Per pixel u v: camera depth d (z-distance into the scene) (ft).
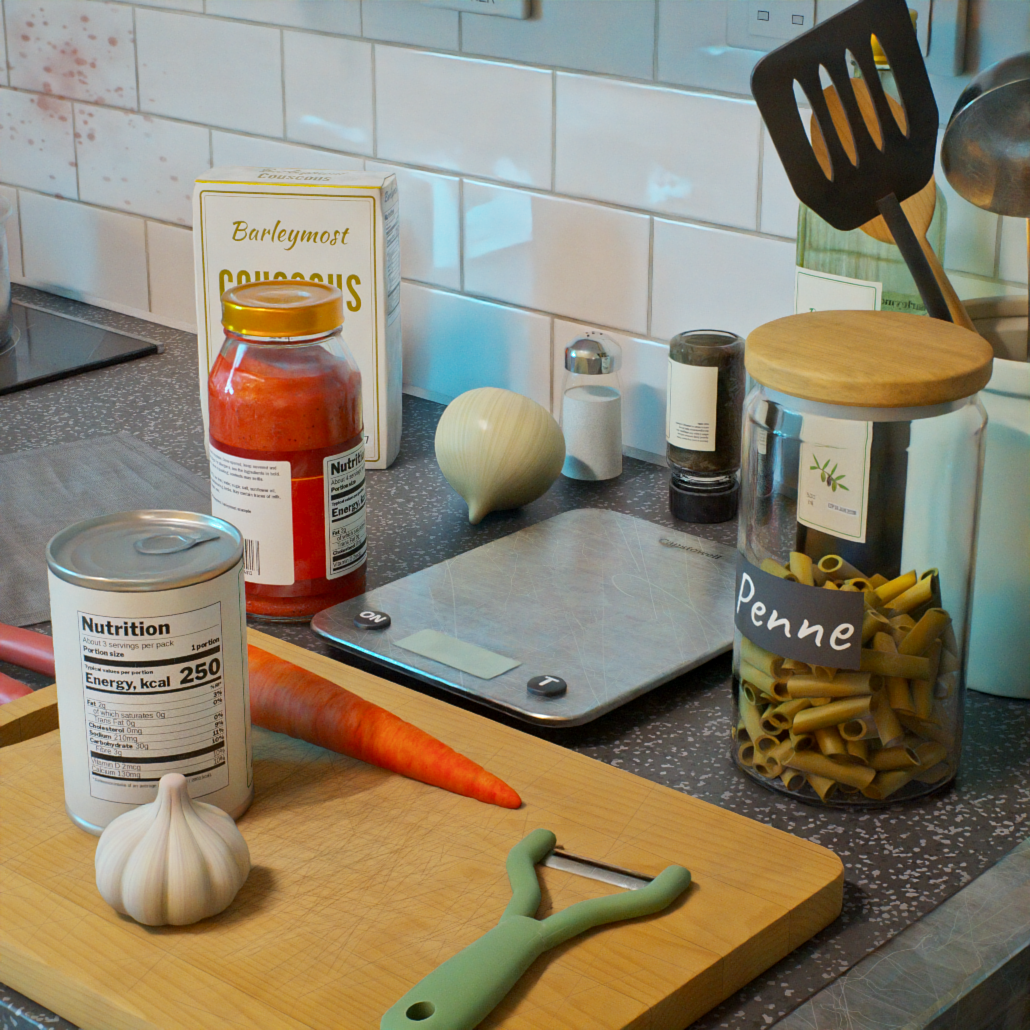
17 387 4.819
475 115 4.487
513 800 2.925
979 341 2.983
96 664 2.766
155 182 5.210
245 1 4.846
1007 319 3.568
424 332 4.747
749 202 4.093
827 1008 2.593
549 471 4.059
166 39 5.051
